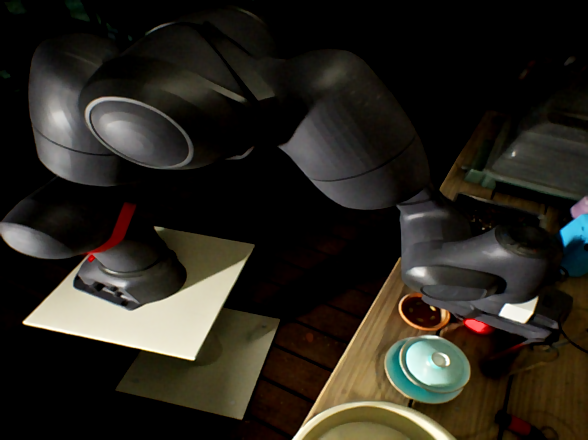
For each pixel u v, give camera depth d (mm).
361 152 287
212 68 247
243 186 2125
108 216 500
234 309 1542
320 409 551
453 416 554
